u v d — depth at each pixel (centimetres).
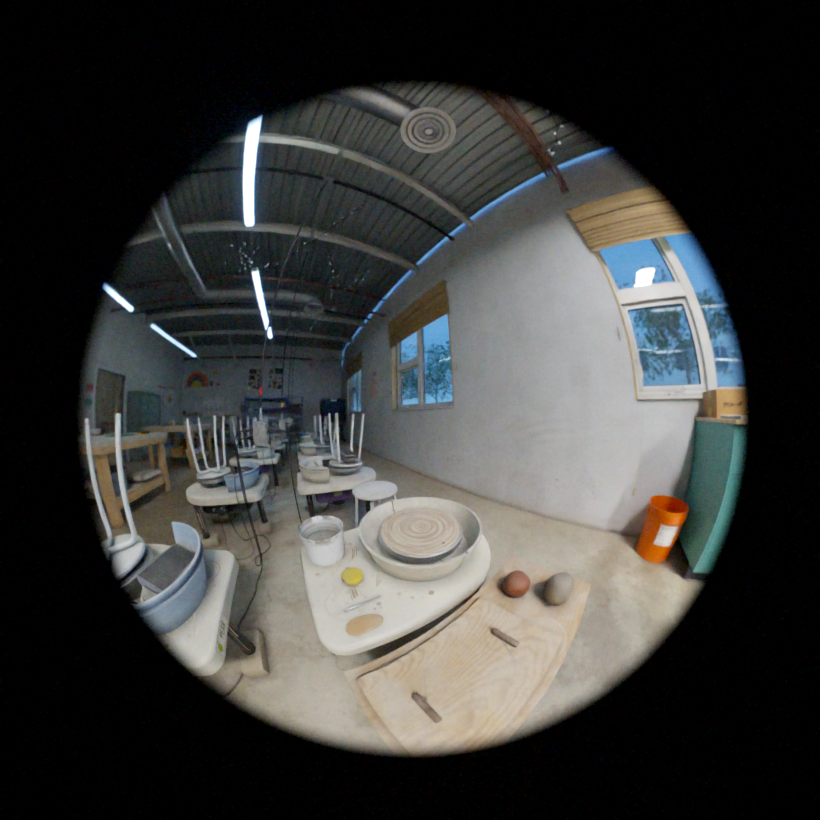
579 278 82.2
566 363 108.5
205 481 71.1
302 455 214.7
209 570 23.2
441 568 39.3
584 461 98.3
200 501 60.8
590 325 86.2
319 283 285.4
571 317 97.8
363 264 257.2
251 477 96.9
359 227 174.3
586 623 23.2
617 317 66.2
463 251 183.9
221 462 253.1
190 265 69.1
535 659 9.9
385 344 366.7
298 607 47.8
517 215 107.6
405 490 212.7
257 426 68.4
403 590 38.3
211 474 77.9
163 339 184.9
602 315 75.9
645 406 58.1
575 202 49.5
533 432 136.6
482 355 178.0
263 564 68.0
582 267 76.4
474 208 138.1
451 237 180.9
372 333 444.8
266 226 114.9
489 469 175.2
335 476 141.7
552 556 74.2
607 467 82.1
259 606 39.1
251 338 444.6
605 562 49.0
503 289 145.3
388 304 368.8
